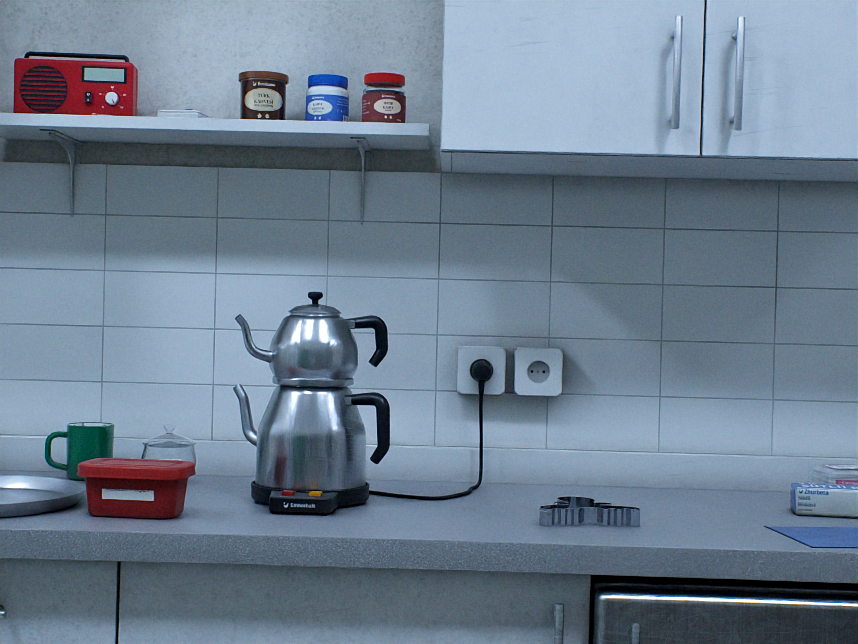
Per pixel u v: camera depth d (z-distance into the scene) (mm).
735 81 1956
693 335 2322
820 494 2017
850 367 2317
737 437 2322
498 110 2002
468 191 2327
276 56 2338
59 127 2157
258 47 2339
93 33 2344
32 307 2342
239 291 2335
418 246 2329
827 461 2302
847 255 2316
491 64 2002
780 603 1719
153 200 2337
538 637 1763
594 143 2000
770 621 1717
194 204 2335
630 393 2325
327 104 2219
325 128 2137
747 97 1995
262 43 2339
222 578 1770
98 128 2155
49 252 2341
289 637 1769
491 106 2002
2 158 2349
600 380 2325
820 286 2317
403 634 1766
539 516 1872
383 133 2135
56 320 2342
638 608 1720
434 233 2328
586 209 2323
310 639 1769
